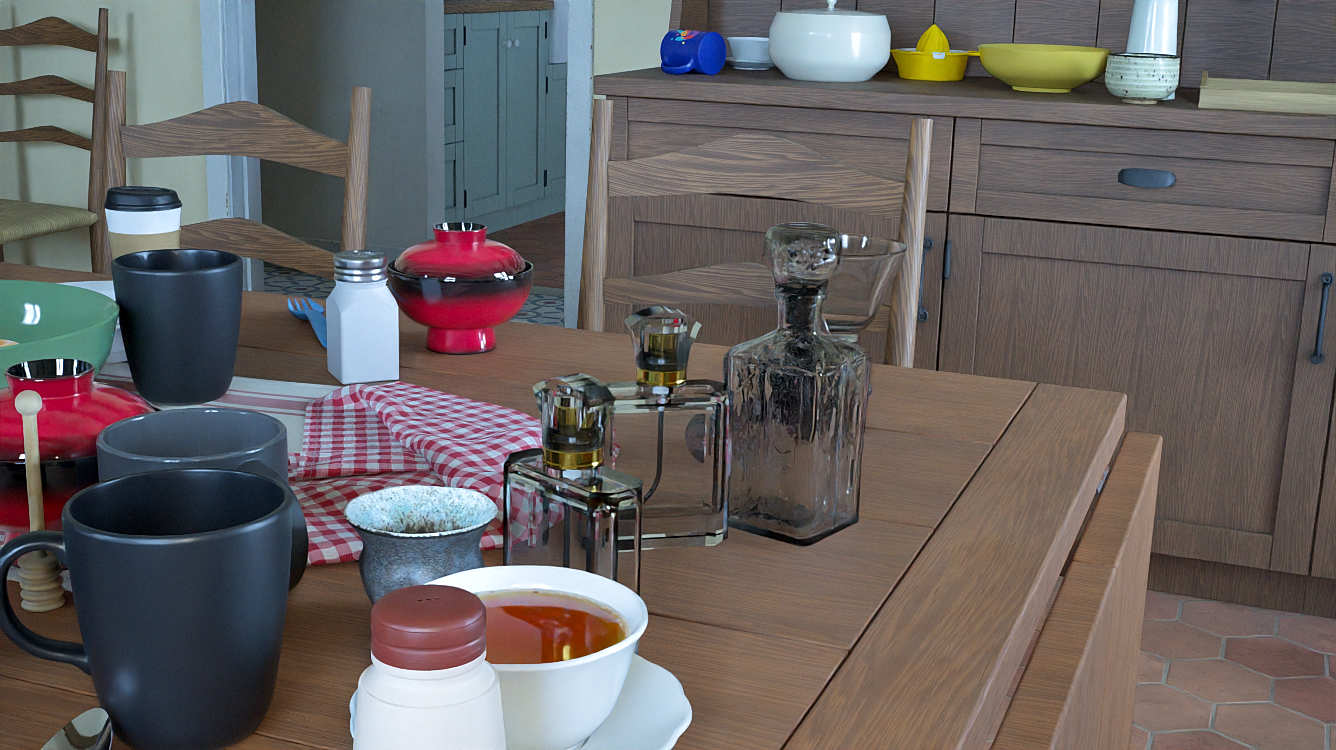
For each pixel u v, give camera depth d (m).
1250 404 2.746
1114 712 1.116
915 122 1.681
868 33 2.977
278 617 0.665
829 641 0.790
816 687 0.740
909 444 1.120
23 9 4.106
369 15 5.329
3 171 4.245
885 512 0.980
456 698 0.533
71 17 4.058
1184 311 2.752
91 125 4.109
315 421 1.125
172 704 0.643
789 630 0.802
